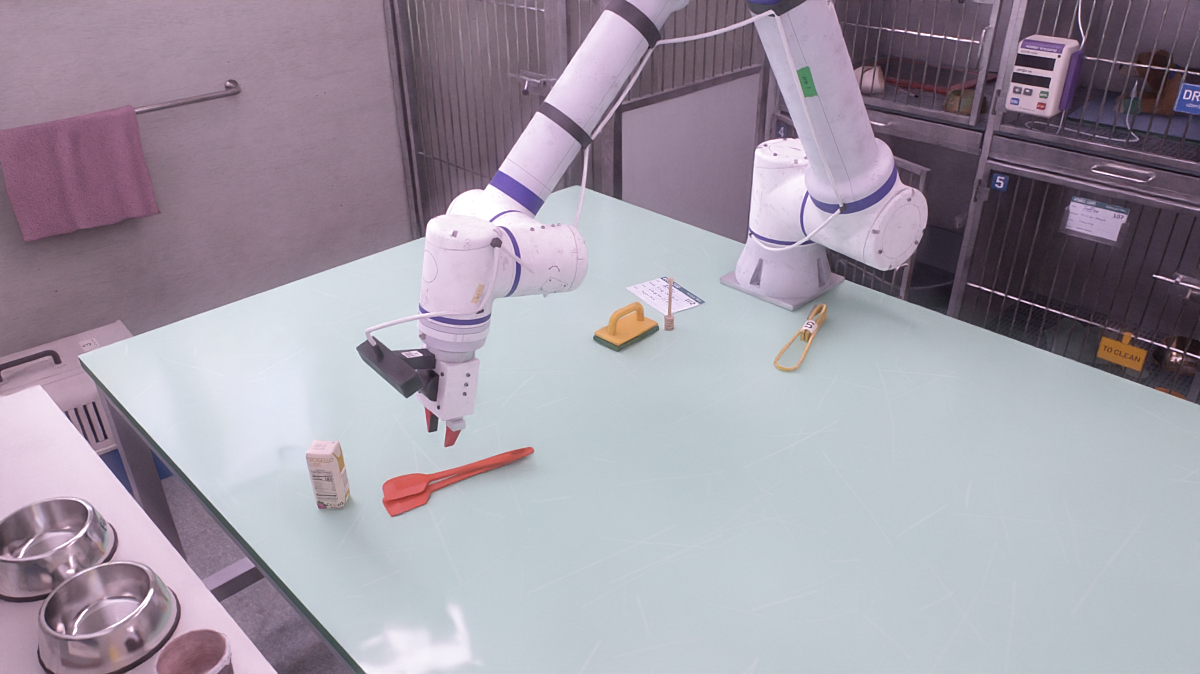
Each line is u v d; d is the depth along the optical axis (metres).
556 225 1.276
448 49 3.440
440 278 1.165
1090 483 1.324
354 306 1.849
